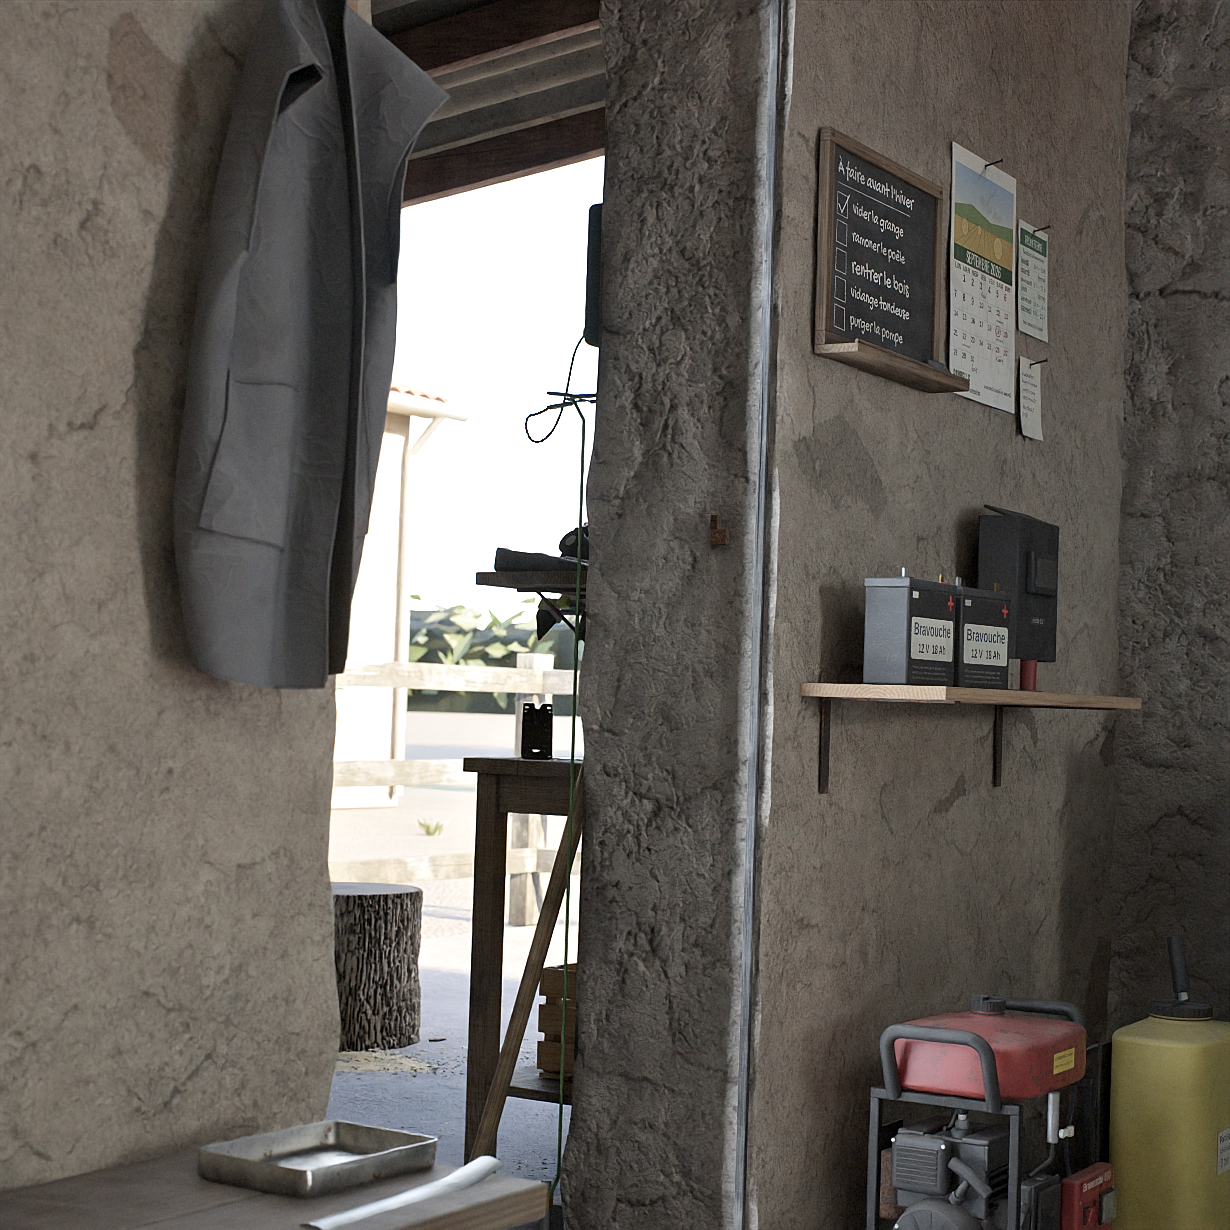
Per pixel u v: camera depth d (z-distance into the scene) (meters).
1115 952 4.557
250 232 2.083
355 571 2.280
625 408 3.430
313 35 2.191
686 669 3.341
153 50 2.132
